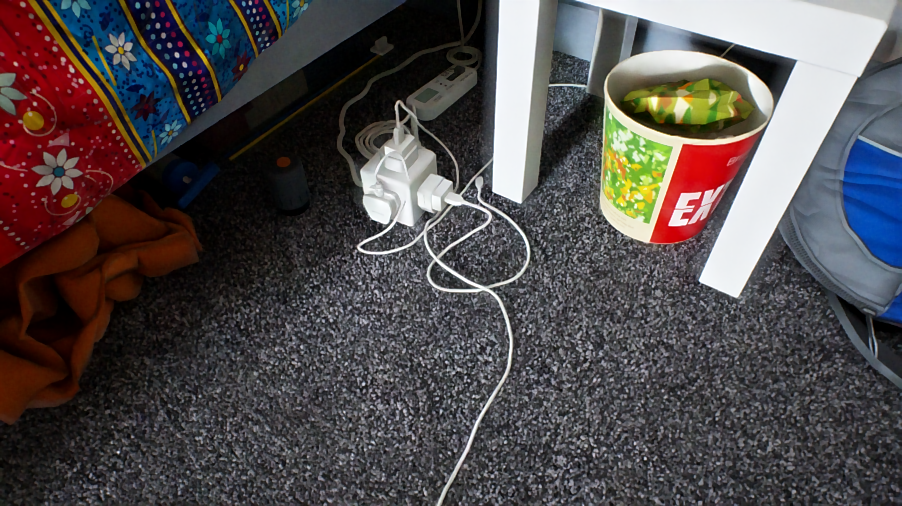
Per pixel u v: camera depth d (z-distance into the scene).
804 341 0.680
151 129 0.461
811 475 0.581
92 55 0.401
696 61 0.760
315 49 0.637
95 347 0.702
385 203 0.773
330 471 0.599
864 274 0.611
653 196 0.718
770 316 0.706
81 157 0.418
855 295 0.626
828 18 0.480
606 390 0.646
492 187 0.873
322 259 0.786
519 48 0.673
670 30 0.980
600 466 0.592
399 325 0.712
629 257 0.779
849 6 0.477
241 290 0.756
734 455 0.594
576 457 0.601
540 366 0.669
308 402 0.651
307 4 0.550
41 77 0.377
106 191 0.457
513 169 0.801
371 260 0.784
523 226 0.817
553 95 1.028
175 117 0.477
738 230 0.657
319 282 0.760
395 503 0.574
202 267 0.784
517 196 0.830
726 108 0.683
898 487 0.569
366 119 0.995
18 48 0.365
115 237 0.679
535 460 0.600
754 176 0.605
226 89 0.509
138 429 0.632
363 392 0.656
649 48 1.016
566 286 0.749
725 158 0.661
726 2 0.517
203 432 0.628
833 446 0.597
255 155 0.939
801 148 0.560
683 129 0.738
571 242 0.800
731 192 0.856
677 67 0.771
